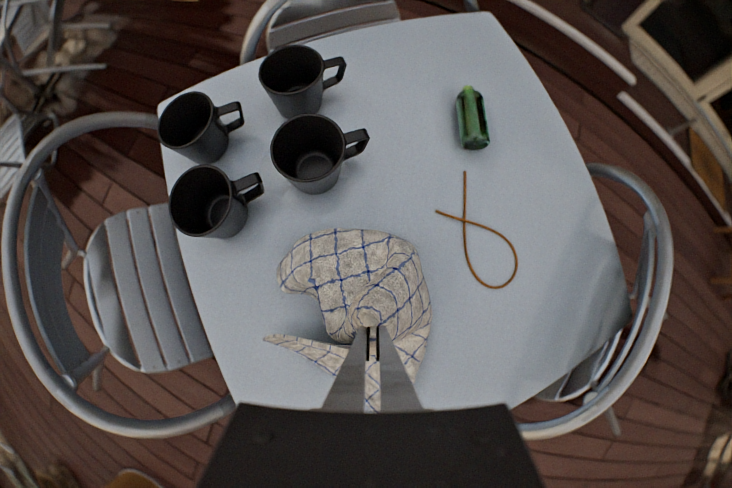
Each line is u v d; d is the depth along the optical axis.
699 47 1.326
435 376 0.394
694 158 1.184
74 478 0.825
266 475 0.072
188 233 0.321
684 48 1.246
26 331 0.197
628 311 0.418
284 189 0.426
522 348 0.403
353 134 0.363
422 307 0.298
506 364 0.399
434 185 0.435
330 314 0.323
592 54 1.115
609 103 1.318
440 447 0.084
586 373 0.526
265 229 0.416
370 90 0.456
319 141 0.404
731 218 1.158
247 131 0.438
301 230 0.418
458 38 0.485
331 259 0.327
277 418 0.098
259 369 0.385
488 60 0.480
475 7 0.505
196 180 0.356
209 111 0.389
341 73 0.407
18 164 0.824
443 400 0.388
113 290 0.532
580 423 0.283
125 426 0.256
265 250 0.411
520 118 0.462
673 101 1.238
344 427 0.095
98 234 0.538
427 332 0.354
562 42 1.174
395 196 0.430
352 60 0.465
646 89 1.237
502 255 0.424
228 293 0.400
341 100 0.451
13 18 0.535
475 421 0.094
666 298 0.263
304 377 0.387
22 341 0.187
